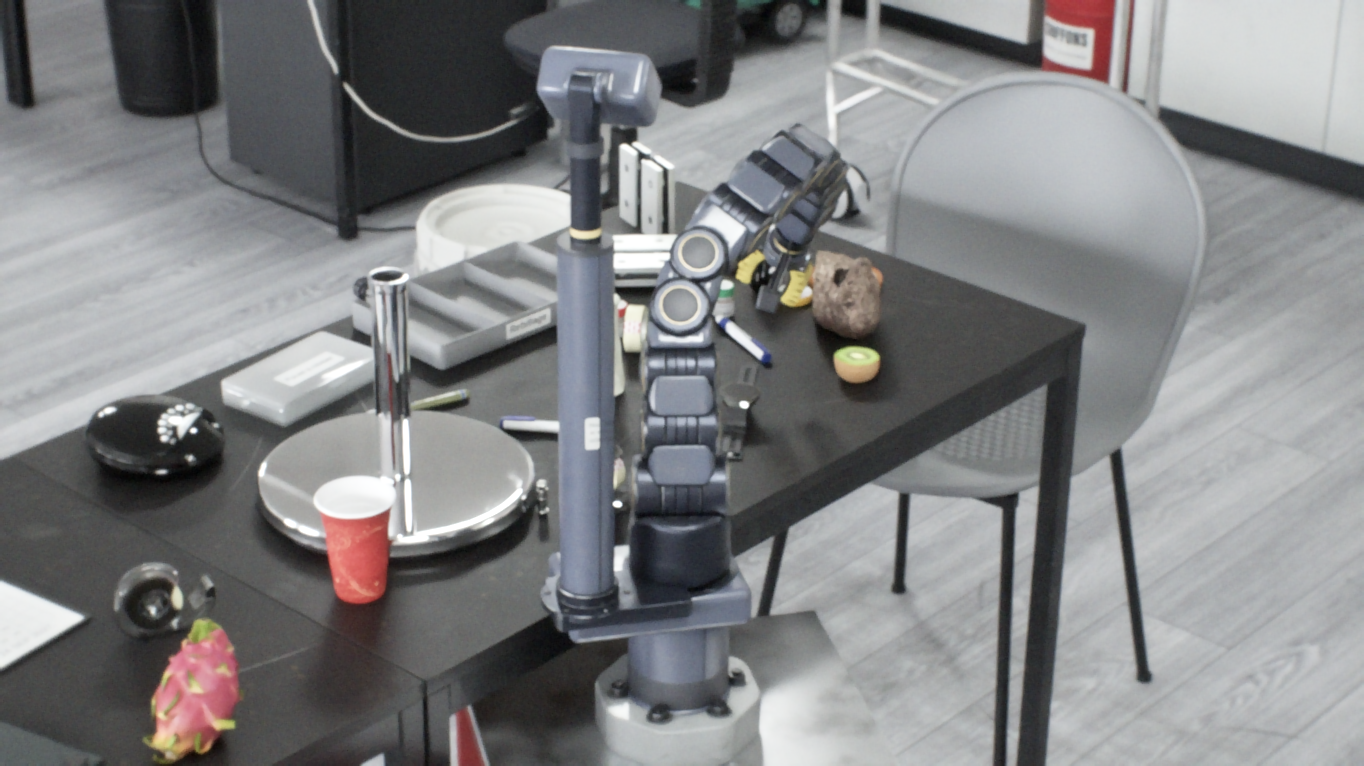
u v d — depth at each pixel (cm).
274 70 548.3
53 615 270.0
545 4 566.8
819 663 287.0
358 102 526.8
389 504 269.1
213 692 247.3
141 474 293.7
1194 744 384.0
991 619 413.7
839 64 551.9
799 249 305.6
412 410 304.7
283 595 274.7
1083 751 382.3
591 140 239.8
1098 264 376.6
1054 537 344.9
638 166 357.6
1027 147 381.3
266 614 271.4
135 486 294.7
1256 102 564.8
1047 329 332.2
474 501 286.1
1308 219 553.4
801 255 308.0
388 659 264.2
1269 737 385.6
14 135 588.5
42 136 588.1
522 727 275.7
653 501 261.0
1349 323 509.2
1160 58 503.3
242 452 301.9
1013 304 338.5
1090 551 432.4
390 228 543.0
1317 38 549.8
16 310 509.0
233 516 289.0
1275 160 574.6
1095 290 377.2
